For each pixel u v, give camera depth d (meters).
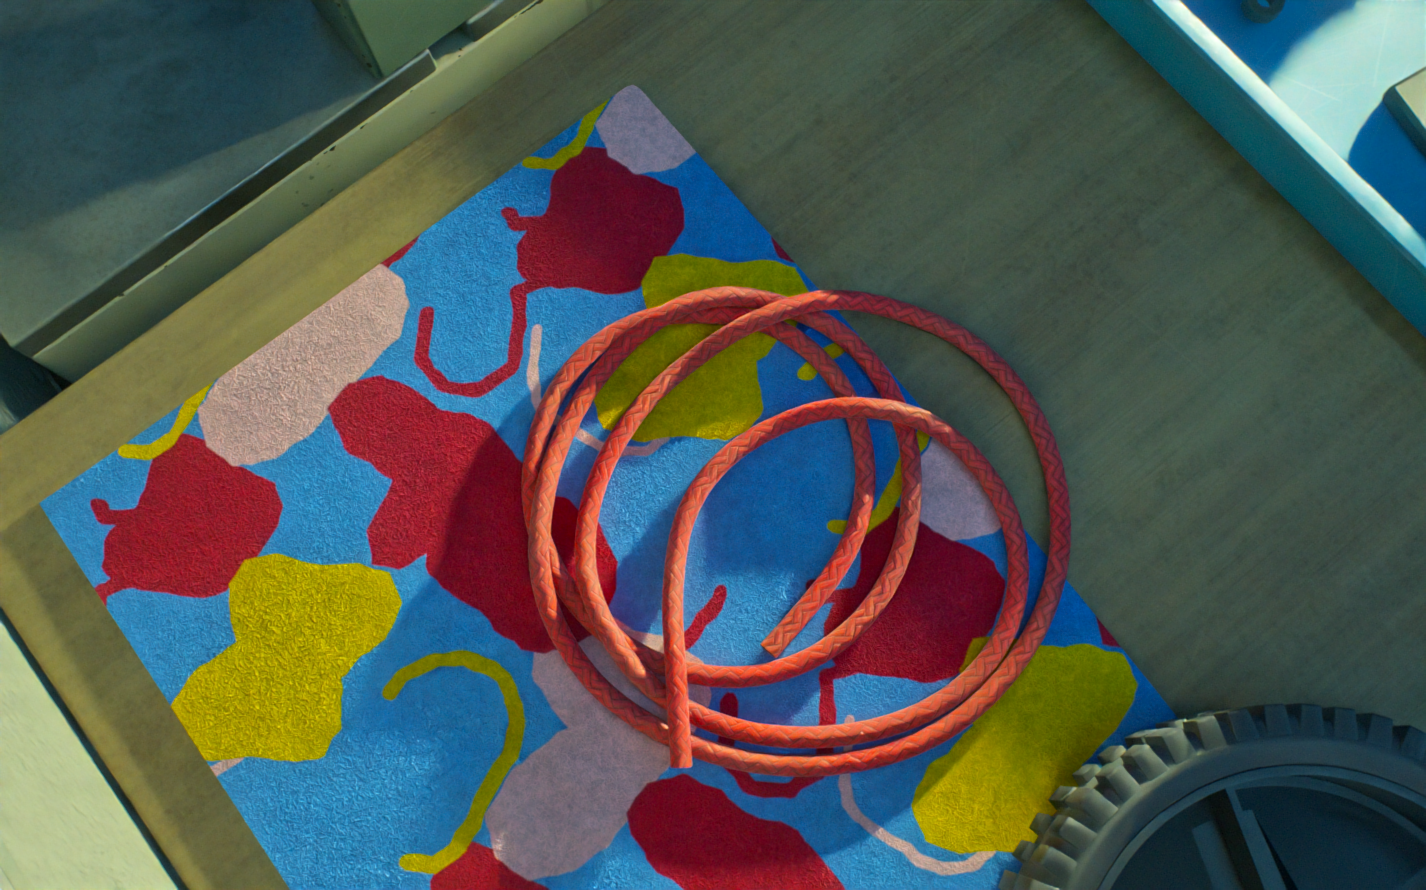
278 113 0.694
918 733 0.488
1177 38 0.523
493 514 0.517
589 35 0.567
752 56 0.563
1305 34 0.556
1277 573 0.508
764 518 0.514
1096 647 0.500
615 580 0.510
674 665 0.486
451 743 0.497
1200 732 0.448
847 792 0.490
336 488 0.520
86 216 0.683
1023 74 0.559
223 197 0.685
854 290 0.538
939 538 0.511
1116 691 0.497
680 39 0.566
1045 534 0.514
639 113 0.555
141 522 0.519
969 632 0.502
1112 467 0.519
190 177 0.687
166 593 0.512
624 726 0.497
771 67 0.562
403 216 0.550
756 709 0.497
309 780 0.495
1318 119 0.547
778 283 0.536
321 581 0.512
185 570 0.514
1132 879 0.459
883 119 0.555
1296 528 0.512
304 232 0.549
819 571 0.509
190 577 0.514
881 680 0.499
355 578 0.512
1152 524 0.514
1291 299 0.534
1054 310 0.535
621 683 0.501
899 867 0.483
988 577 0.507
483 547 0.514
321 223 0.550
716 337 0.519
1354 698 0.497
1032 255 0.540
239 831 0.495
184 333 0.540
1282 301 0.533
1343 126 0.546
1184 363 0.528
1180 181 0.546
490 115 0.560
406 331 0.535
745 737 0.488
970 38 0.563
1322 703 0.497
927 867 0.483
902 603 0.505
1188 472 0.518
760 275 0.537
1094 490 0.517
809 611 0.498
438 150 0.556
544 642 0.505
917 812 0.488
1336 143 0.544
